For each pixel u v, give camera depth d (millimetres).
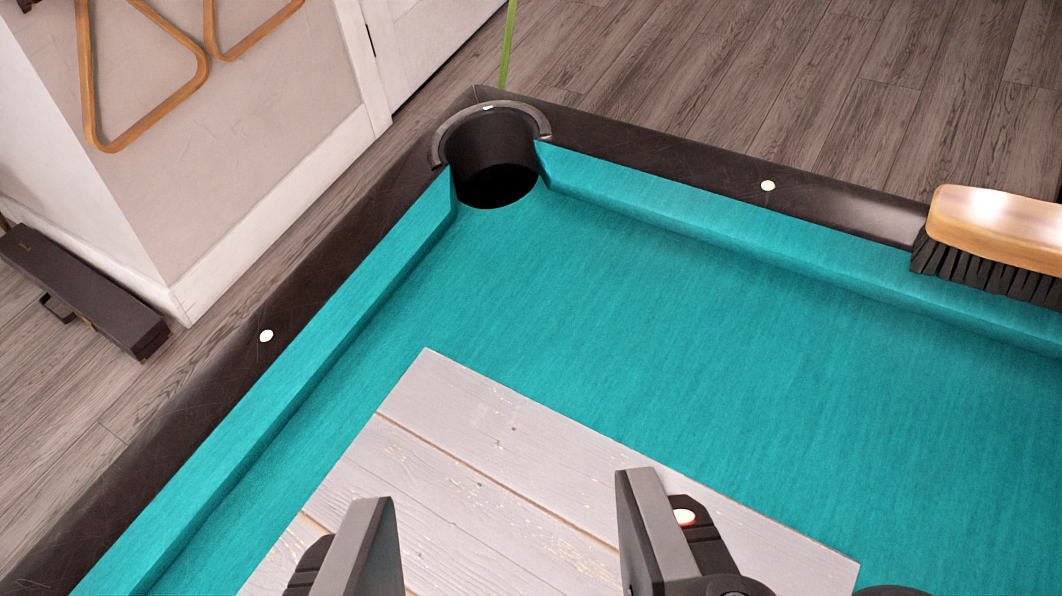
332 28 2068
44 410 1816
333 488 633
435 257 796
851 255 649
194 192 1836
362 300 713
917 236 647
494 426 647
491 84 2415
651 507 112
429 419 662
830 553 530
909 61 2139
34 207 2146
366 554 108
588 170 781
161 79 1683
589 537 568
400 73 2356
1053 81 1982
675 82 2258
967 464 555
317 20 2016
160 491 609
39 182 1946
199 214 1865
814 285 688
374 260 746
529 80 2393
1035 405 576
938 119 1960
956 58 2113
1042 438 558
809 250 661
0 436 1785
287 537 610
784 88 2153
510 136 893
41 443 1749
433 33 2438
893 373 615
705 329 677
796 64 2218
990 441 564
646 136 803
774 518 554
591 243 771
